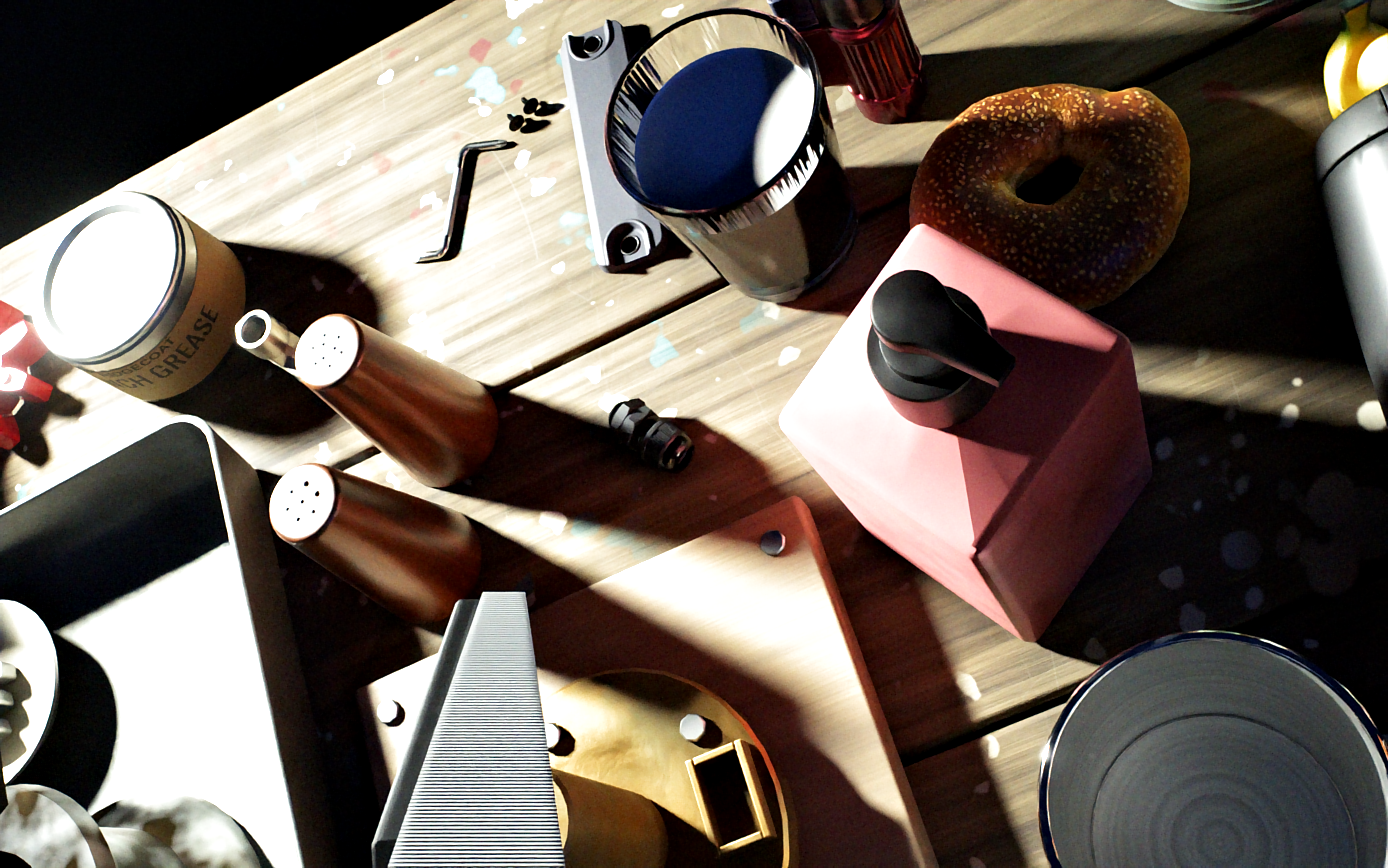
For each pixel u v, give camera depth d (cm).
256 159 72.5
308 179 70.9
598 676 53.9
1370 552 49.3
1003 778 51.1
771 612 54.0
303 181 70.9
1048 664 51.8
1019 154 55.9
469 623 10.4
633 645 55.5
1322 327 52.1
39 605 67.9
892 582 54.6
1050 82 58.8
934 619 53.7
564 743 53.5
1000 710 51.9
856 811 50.7
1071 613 52.0
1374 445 50.3
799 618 53.6
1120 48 58.2
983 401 41.0
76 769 64.3
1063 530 46.3
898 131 60.5
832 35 55.4
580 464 60.8
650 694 52.9
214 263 67.3
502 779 8.1
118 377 66.4
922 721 52.7
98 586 67.0
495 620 10.3
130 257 66.2
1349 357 51.5
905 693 53.2
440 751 8.4
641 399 60.8
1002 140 55.8
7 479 71.6
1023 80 59.3
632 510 59.3
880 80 57.9
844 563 55.5
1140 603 51.3
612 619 56.1
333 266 68.6
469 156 67.9
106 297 65.9
